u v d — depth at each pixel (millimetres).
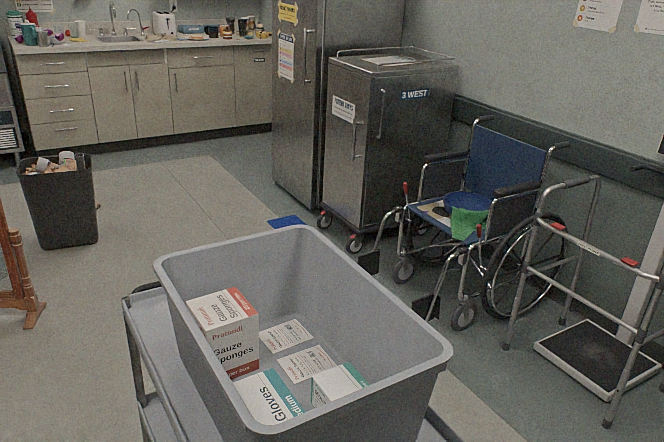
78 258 3167
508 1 2885
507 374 2467
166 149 4863
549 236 2728
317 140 3592
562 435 2169
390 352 1062
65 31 4544
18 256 2498
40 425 2089
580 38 2582
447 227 2623
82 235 3255
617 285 2677
